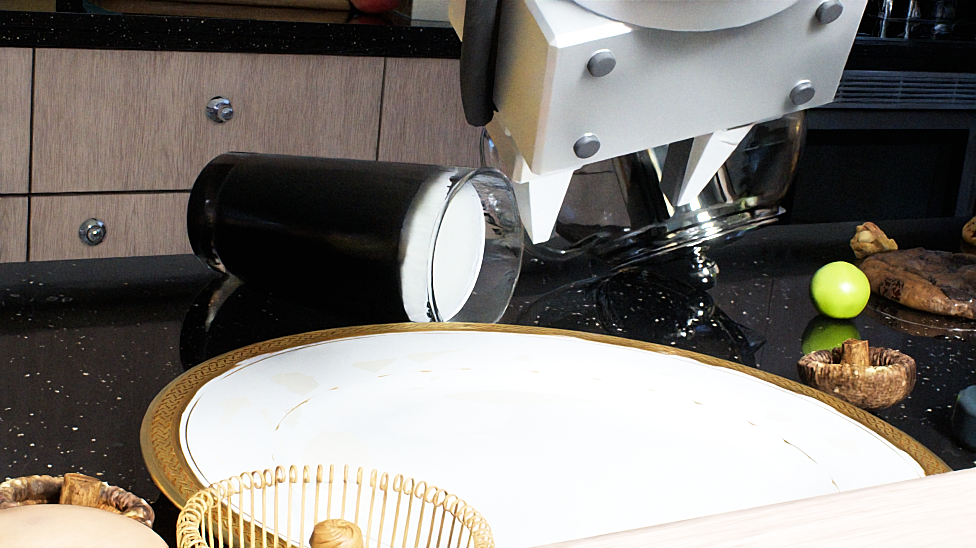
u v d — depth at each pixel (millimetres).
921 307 802
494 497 487
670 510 491
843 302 761
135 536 312
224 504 432
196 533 240
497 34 339
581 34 315
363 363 576
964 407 602
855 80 2443
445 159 2081
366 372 571
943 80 2544
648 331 717
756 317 761
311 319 682
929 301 799
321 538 242
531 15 319
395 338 601
